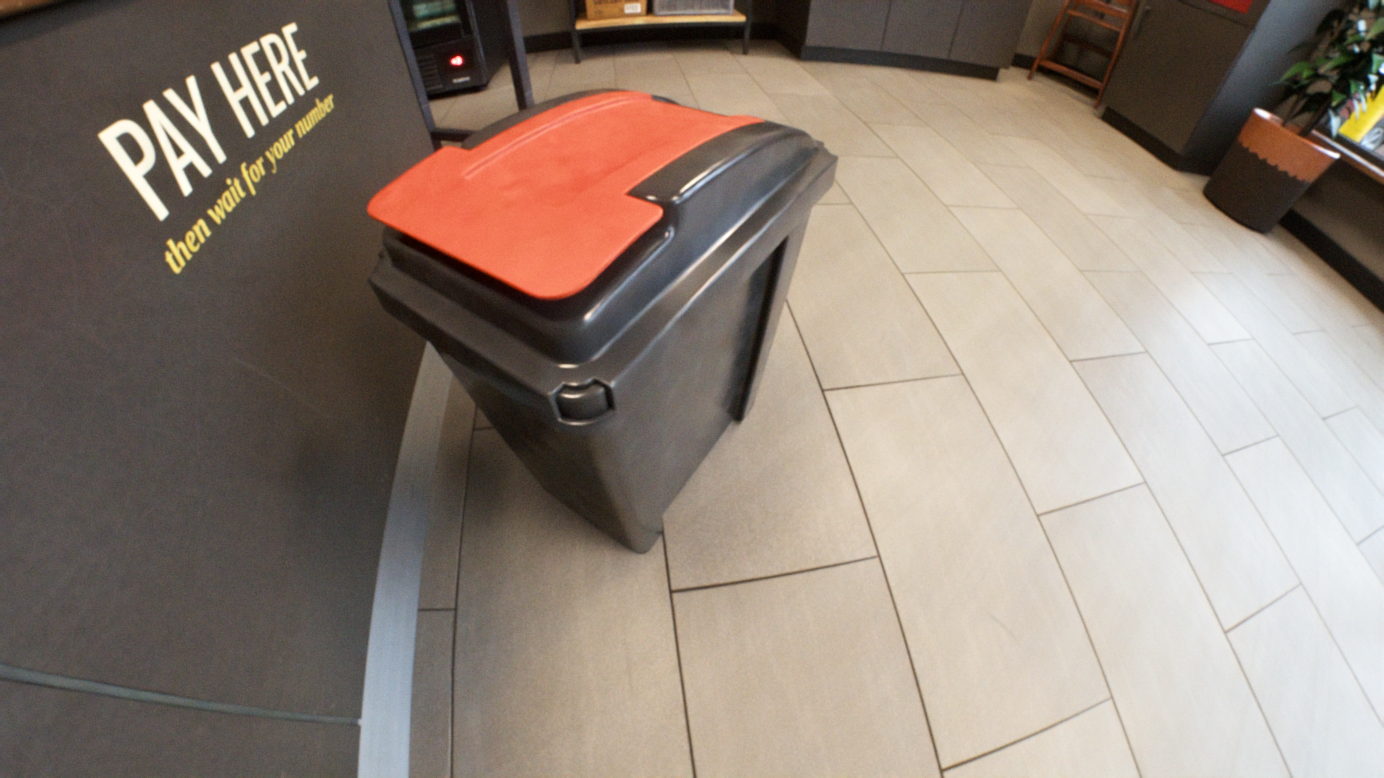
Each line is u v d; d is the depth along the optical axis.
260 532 0.329
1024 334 0.921
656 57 2.123
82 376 0.183
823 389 0.831
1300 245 1.366
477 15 1.673
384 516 0.545
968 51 2.028
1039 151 1.583
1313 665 0.447
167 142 0.238
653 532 0.622
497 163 0.337
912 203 1.234
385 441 0.575
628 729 0.515
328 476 0.442
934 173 1.363
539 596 0.618
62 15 0.144
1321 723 0.394
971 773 0.458
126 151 0.205
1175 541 0.618
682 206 0.292
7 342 0.139
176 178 0.251
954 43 1.995
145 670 0.193
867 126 1.582
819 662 0.562
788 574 0.638
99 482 0.189
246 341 0.336
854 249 1.085
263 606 0.314
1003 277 1.041
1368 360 0.902
